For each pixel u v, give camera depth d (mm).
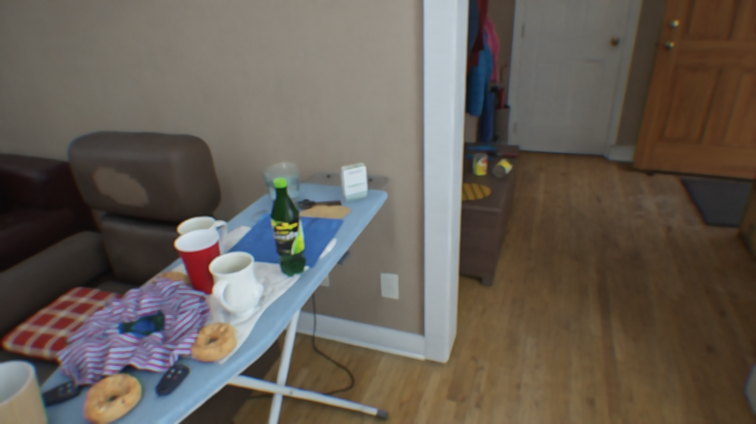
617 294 2365
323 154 1789
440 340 1963
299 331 2236
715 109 3363
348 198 1410
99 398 750
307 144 1795
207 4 1687
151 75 1915
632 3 3536
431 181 1659
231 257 960
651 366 1930
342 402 1658
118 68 1960
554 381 1887
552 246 2810
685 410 1732
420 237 1798
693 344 2028
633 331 2120
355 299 2056
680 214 3078
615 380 1875
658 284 2420
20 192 2165
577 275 2531
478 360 2012
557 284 2468
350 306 2084
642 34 3613
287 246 1014
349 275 2008
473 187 2491
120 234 1778
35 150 2384
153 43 1843
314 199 1445
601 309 2268
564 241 2854
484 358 2021
